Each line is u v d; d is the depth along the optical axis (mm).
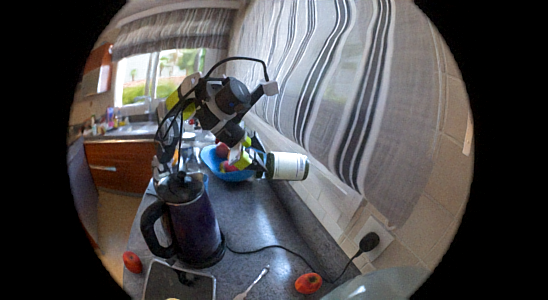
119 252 519
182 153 797
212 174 742
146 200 440
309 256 372
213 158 754
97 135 806
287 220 525
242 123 400
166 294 147
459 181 64
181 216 237
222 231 430
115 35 681
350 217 293
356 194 287
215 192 615
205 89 242
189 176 312
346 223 306
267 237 439
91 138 743
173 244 248
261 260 350
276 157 376
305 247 408
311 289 225
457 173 71
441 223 81
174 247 251
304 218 448
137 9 584
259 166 331
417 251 108
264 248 390
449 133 92
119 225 795
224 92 252
